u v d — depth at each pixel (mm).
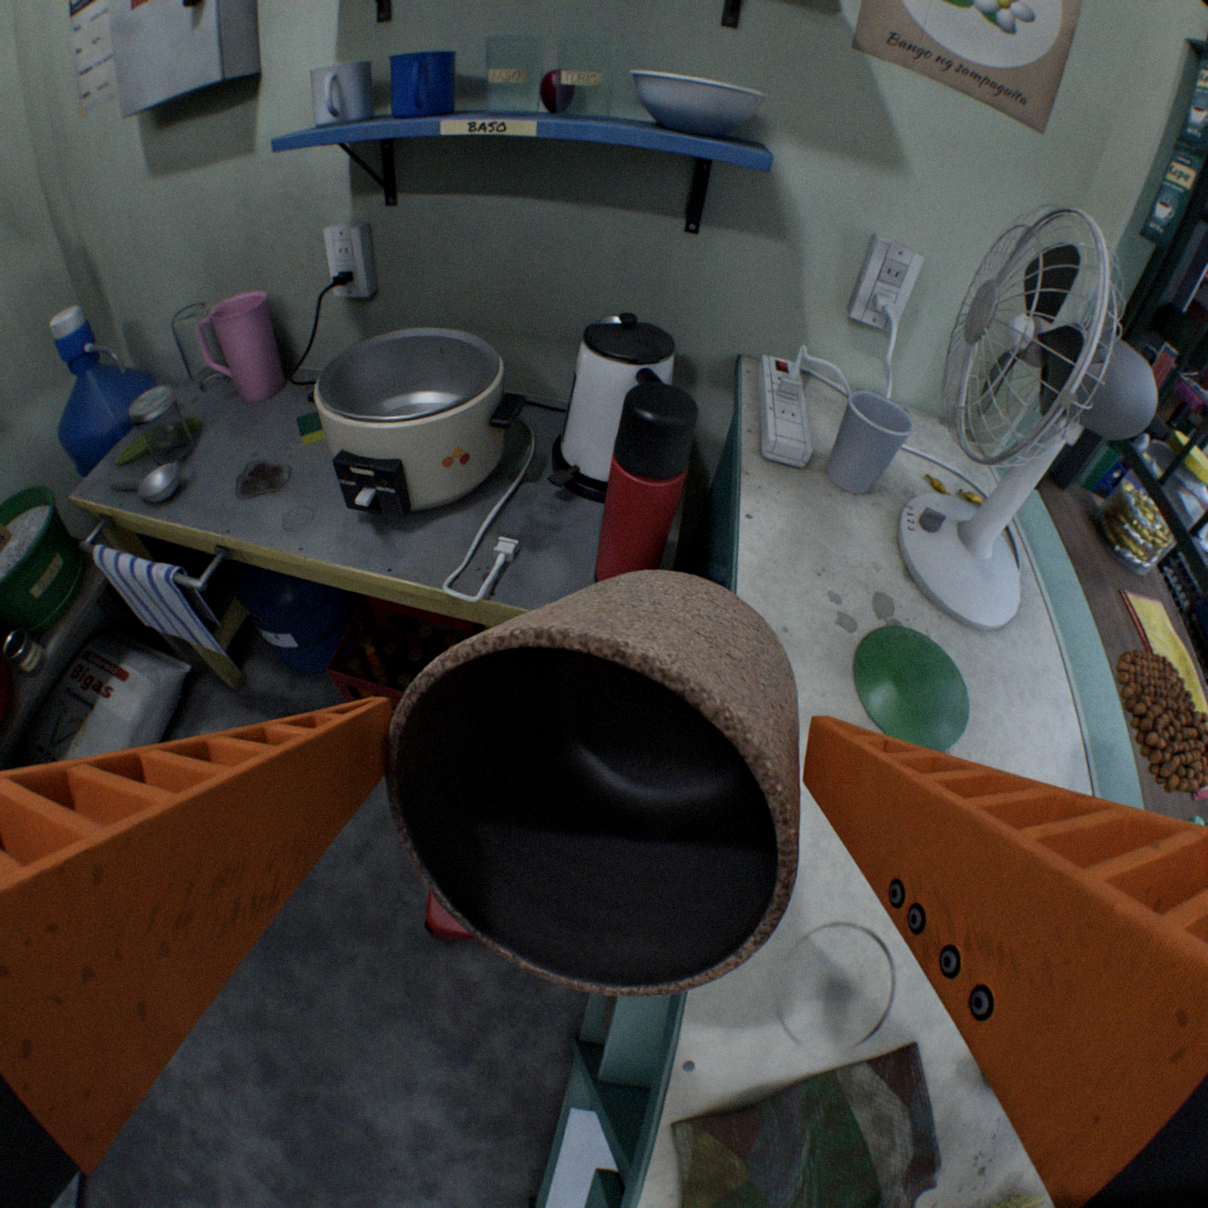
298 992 886
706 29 401
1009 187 434
